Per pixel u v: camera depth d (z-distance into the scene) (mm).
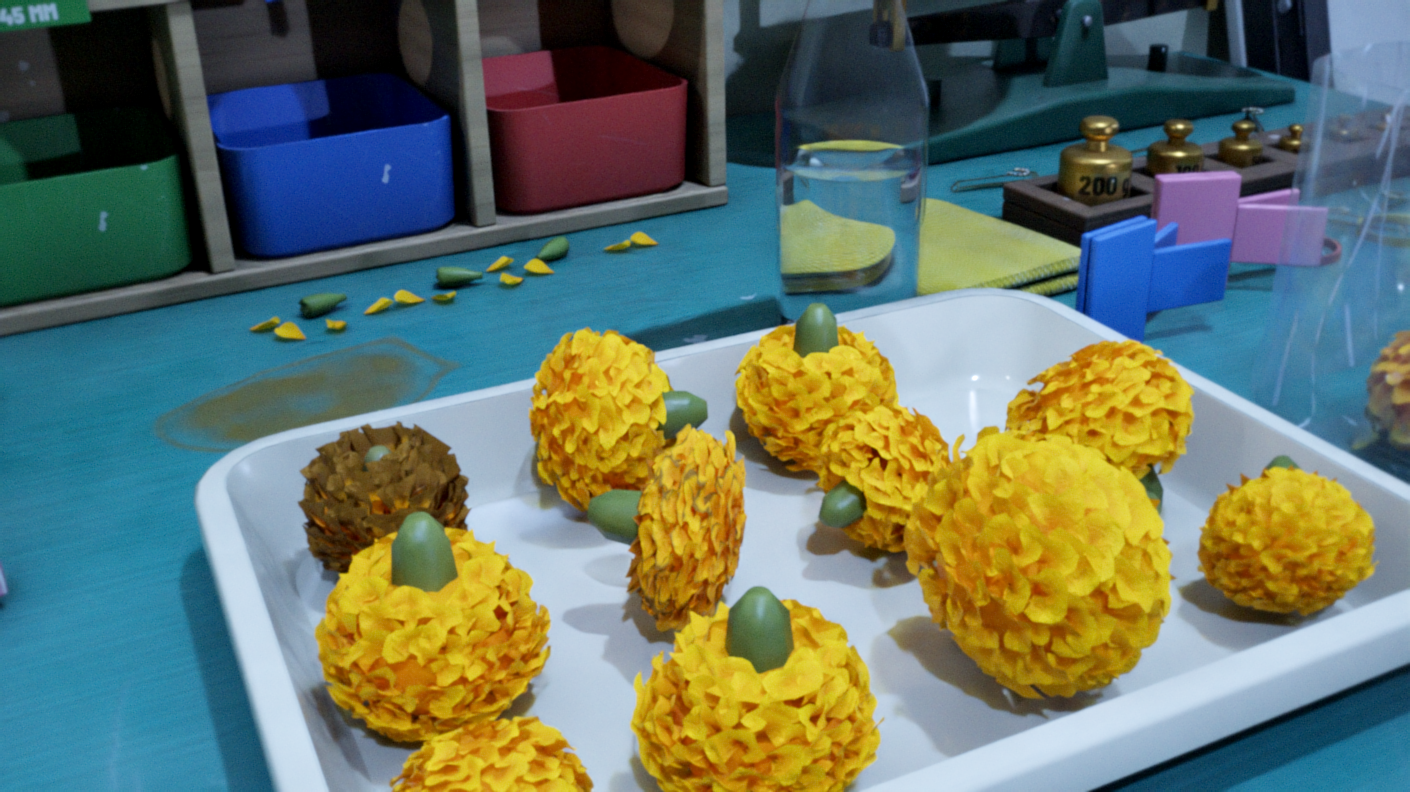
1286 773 320
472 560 331
